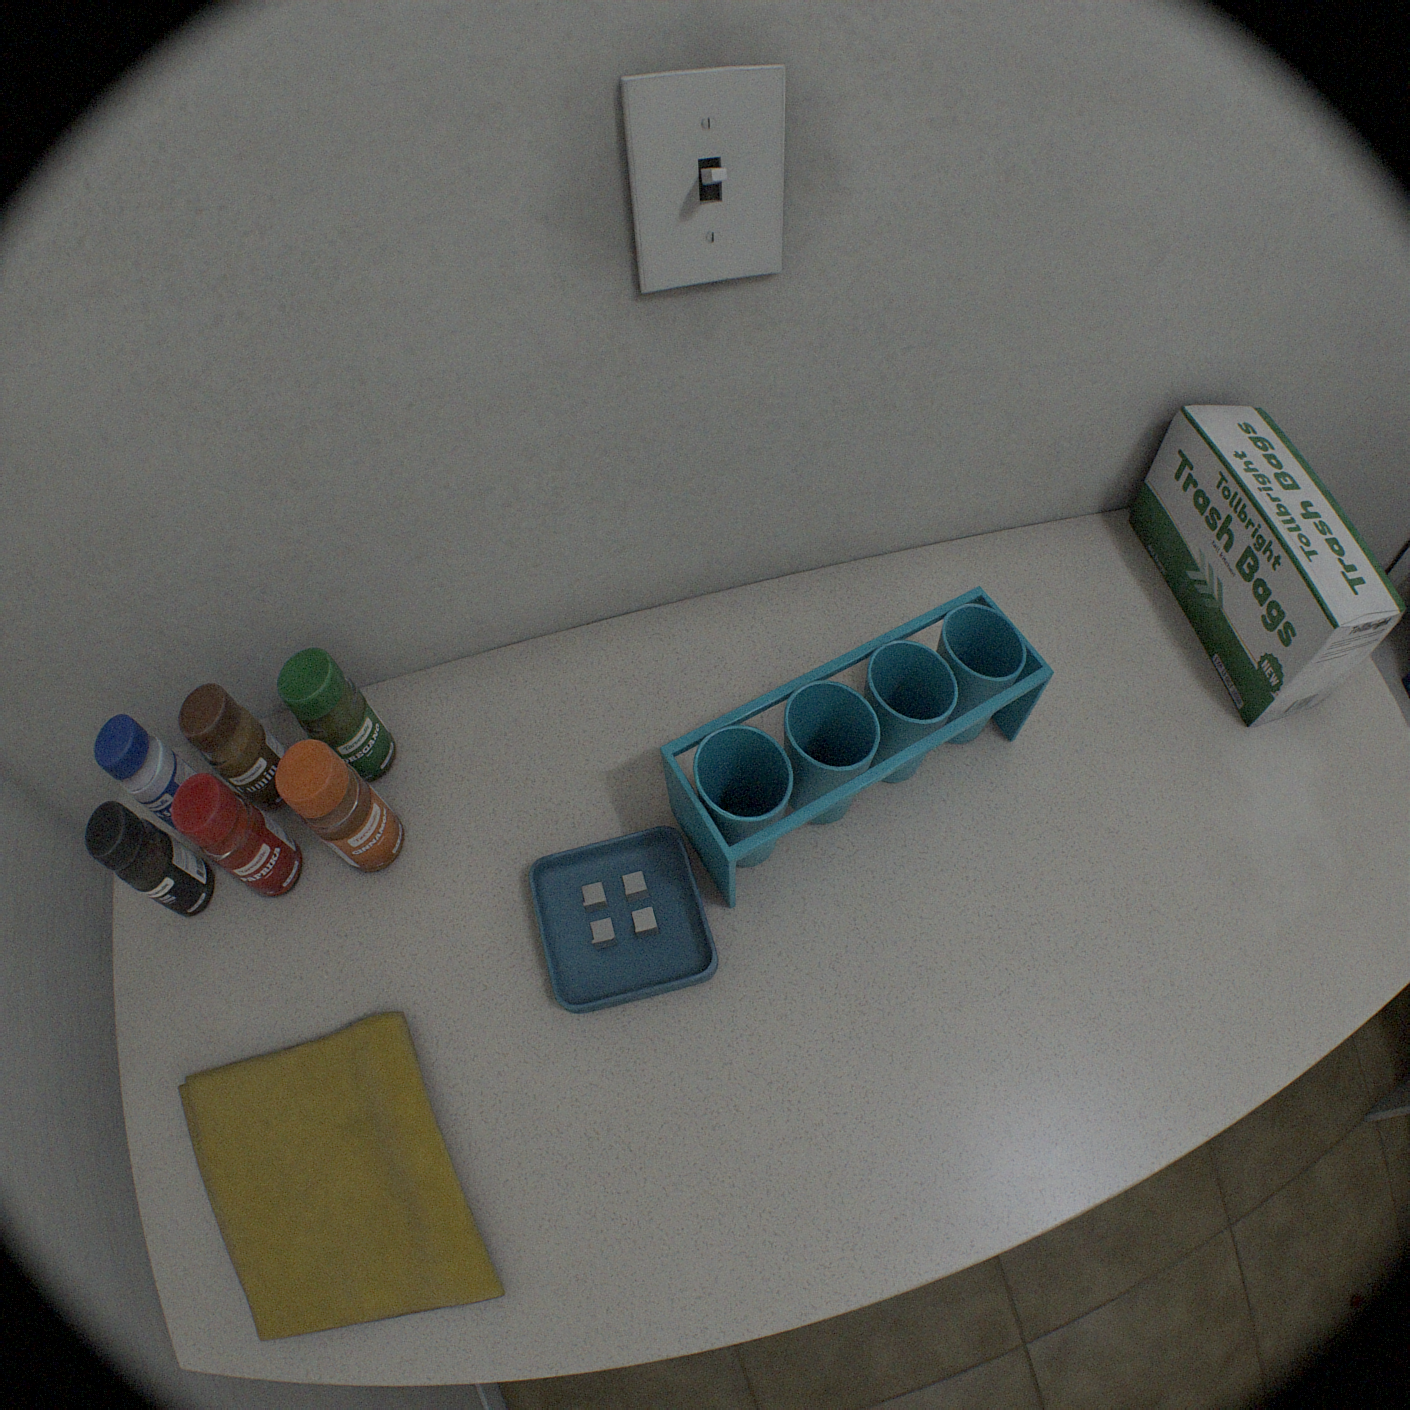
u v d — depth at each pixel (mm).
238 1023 402
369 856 429
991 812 461
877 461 479
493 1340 315
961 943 422
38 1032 403
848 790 384
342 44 183
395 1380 296
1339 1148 1007
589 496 441
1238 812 451
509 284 310
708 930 413
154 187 197
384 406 344
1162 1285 945
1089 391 461
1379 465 629
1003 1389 888
